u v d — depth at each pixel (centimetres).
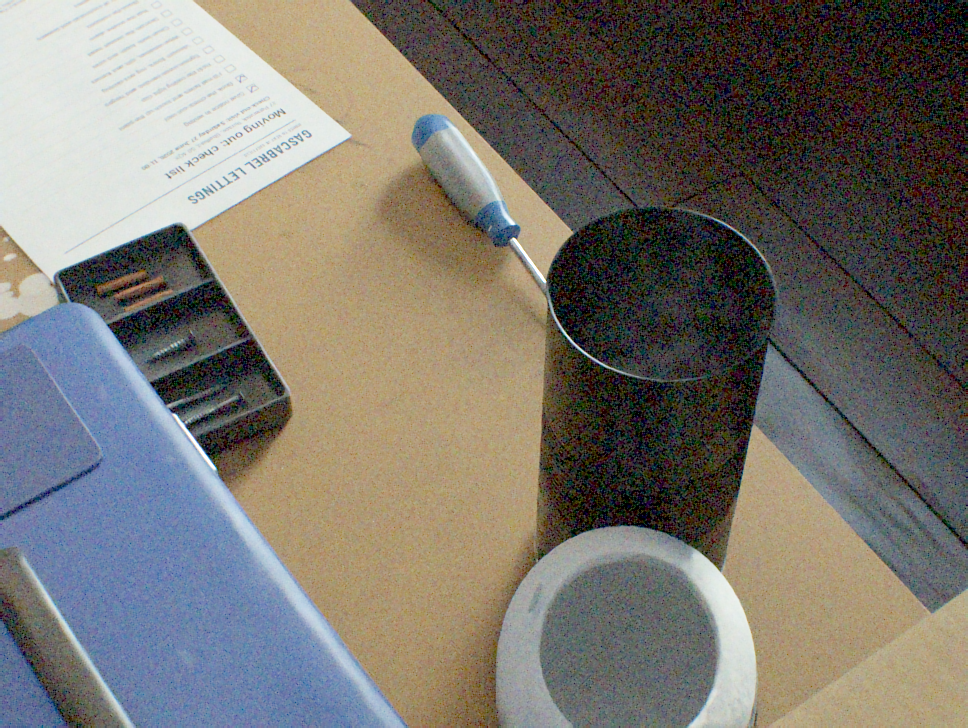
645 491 82.1
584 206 212.4
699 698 85.8
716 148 219.0
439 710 88.5
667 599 86.0
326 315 104.2
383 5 235.0
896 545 183.1
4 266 106.5
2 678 68.9
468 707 88.6
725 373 76.5
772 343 199.9
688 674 86.5
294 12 121.0
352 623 91.5
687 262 84.3
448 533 95.0
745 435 82.8
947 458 190.0
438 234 108.2
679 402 77.1
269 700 68.6
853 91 225.7
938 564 181.6
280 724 68.0
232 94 115.7
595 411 79.0
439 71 226.9
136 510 74.0
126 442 76.2
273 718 68.1
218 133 113.4
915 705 55.4
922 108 224.1
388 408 100.1
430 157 109.2
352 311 104.4
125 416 77.0
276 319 104.0
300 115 114.5
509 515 95.7
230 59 117.8
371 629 91.3
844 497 186.8
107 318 103.4
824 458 189.9
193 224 108.5
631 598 87.1
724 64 228.4
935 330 201.1
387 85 116.4
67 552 72.7
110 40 119.1
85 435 76.1
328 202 109.8
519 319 104.2
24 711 68.0
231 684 69.0
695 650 86.3
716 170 216.4
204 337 102.6
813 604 92.4
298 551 94.2
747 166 216.9
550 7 235.0
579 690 87.8
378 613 91.9
